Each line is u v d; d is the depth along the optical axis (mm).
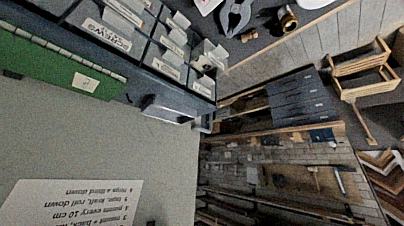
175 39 312
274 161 2015
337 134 1485
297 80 1618
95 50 186
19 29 159
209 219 2154
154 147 380
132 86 268
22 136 224
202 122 2666
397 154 1268
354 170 1402
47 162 235
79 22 227
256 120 2291
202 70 439
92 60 204
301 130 1422
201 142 2536
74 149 263
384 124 1393
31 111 238
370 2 1026
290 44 1406
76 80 234
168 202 363
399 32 1179
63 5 214
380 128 1403
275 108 1692
